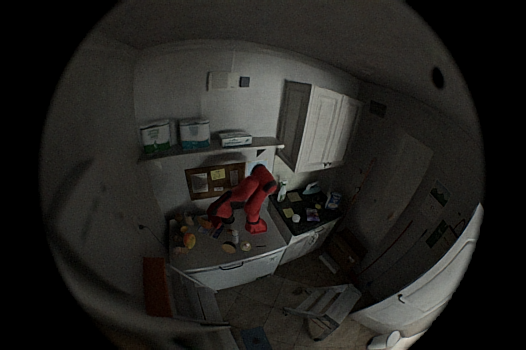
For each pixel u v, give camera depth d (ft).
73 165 0.637
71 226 0.347
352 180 6.044
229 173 4.666
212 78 2.872
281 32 1.878
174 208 4.552
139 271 1.761
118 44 0.798
